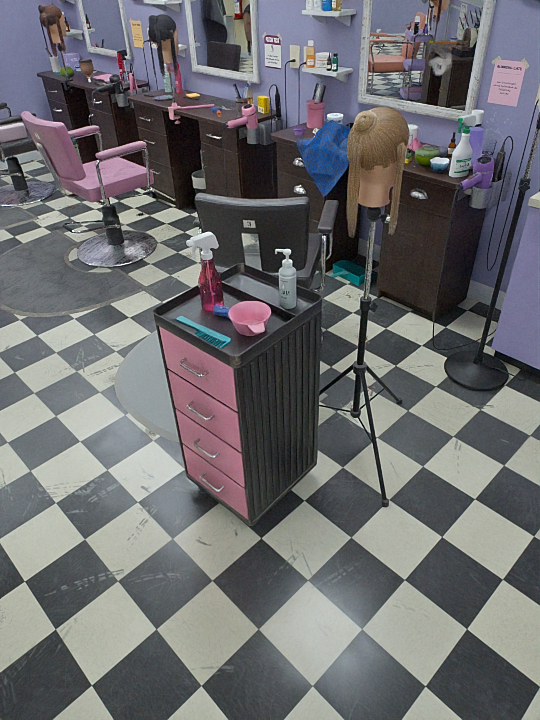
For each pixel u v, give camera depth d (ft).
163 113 13.079
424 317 10.140
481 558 6.225
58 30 14.608
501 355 9.001
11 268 12.220
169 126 13.336
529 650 5.416
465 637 5.538
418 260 9.528
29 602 6.003
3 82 16.973
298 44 10.898
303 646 5.525
